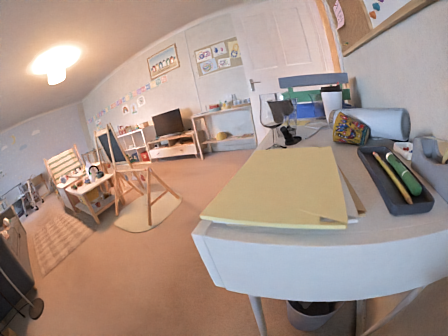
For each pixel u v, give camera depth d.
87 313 0.580
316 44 1.442
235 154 2.930
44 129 3.333
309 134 0.486
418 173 0.167
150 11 1.643
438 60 0.104
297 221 0.158
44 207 2.489
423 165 0.152
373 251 0.118
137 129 3.445
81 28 1.218
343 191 0.186
